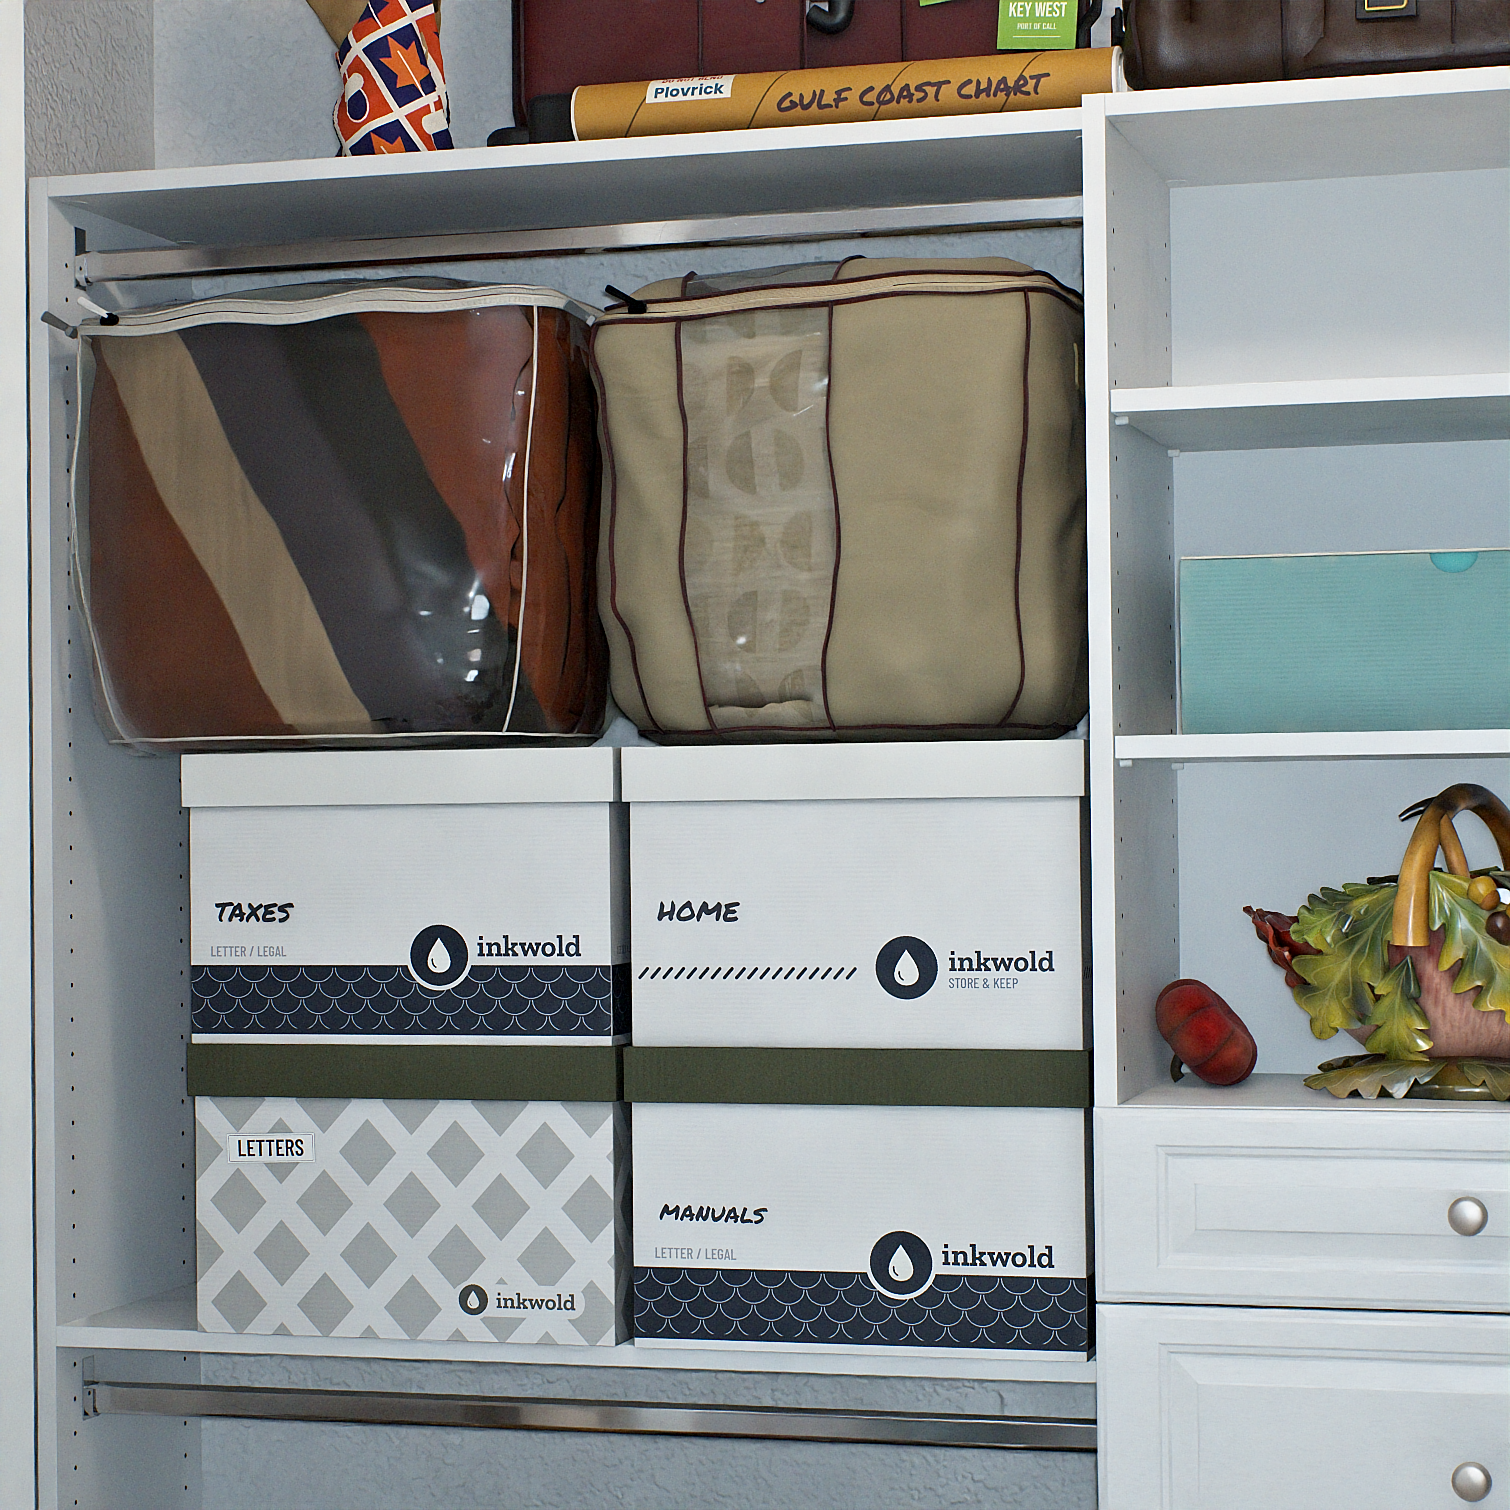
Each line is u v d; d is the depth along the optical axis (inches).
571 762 118.00
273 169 122.13
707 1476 129.80
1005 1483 126.68
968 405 113.62
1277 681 111.91
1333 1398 108.68
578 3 122.29
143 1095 131.00
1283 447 123.63
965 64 115.70
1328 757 114.72
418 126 122.18
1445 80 109.03
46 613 124.33
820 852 115.93
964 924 114.52
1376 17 110.83
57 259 125.23
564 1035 118.16
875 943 115.36
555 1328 118.19
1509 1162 107.52
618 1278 118.07
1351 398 109.90
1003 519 113.77
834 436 115.00
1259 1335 109.32
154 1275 131.68
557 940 118.28
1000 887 114.20
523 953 118.60
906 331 114.42
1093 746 111.82
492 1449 132.16
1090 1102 113.25
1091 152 112.11
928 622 114.03
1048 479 115.17
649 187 123.97
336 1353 120.87
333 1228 120.54
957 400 113.82
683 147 117.98
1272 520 124.08
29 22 126.76
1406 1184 108.23
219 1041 121.58
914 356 114.36
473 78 133.13
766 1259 116.11
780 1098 115.83
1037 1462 126.36
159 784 132.75
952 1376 114.83
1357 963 112.50
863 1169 115.25
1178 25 113.31
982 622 114.01
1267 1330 109.25
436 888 119.48
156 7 136.84
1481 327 122.15
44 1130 124.08
